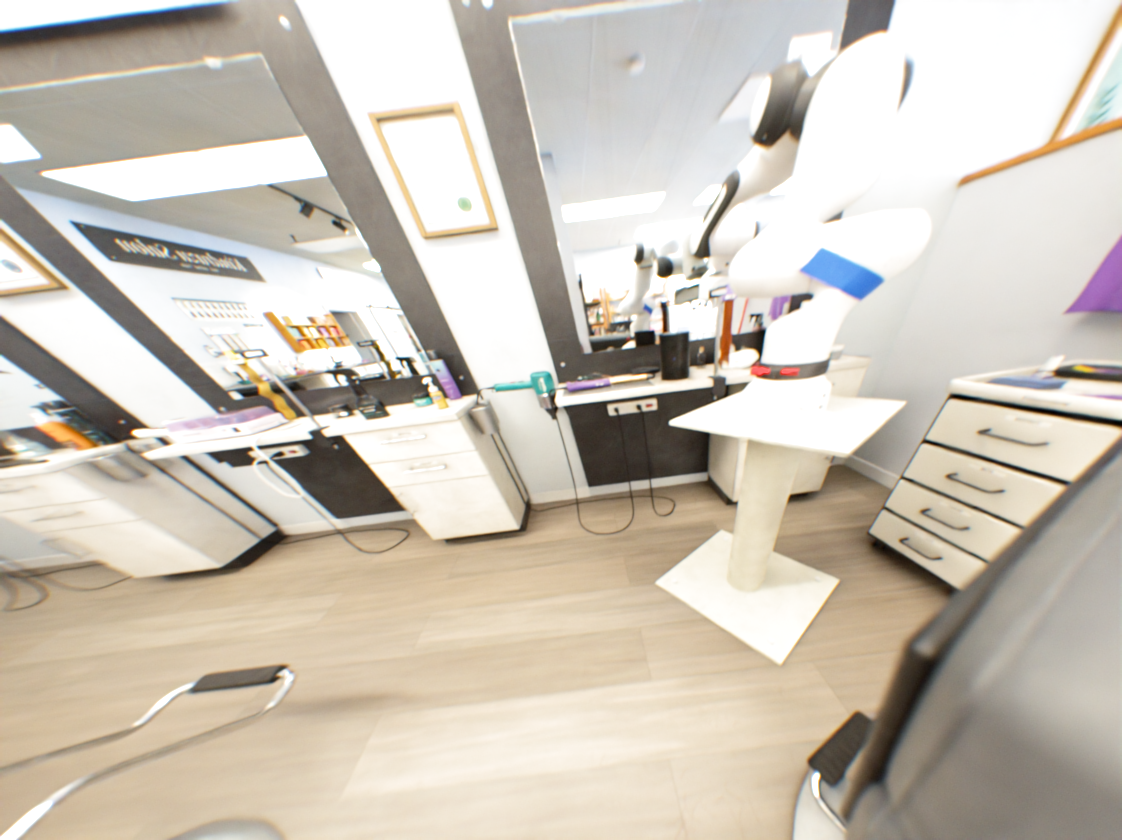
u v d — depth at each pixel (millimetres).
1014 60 863
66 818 733
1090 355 845
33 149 807
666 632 978
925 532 953
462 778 713
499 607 1146
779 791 634
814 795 497
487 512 1375
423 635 1076
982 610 128
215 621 1253
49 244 929
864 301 1240
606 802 650
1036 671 92
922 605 959
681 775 674
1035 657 95
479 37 754
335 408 1186
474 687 895
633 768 693
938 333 1186
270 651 1091
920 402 1307
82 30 706
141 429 1315
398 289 1070
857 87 386
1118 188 748
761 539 868
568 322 1179
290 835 661
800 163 446
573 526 1551
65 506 1177
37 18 706
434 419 1061
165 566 1435
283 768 772
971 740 103
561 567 1298
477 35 752
